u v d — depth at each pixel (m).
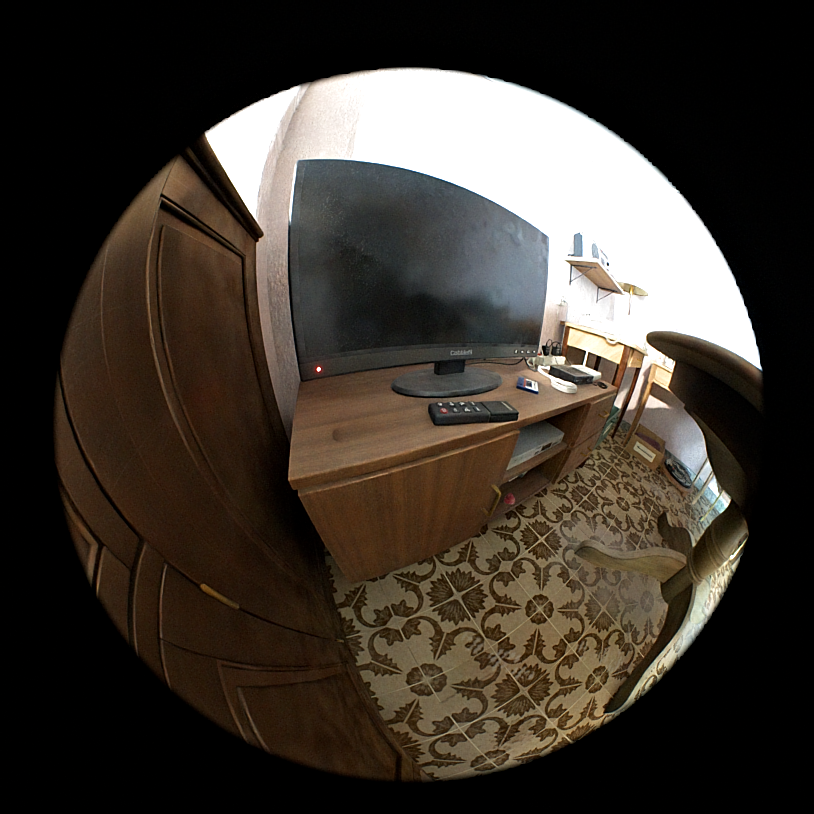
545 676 0.210
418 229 0.295
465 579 0.548
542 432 0.630
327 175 0.171
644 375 1.060
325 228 0.234
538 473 0.787
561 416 0.654
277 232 0.336
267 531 0.234
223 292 0.176
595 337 0.741
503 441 0.374
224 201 0.088
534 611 0.414
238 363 0.245
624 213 0.498
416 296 0.369
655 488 0.713
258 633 0.097
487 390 0.486
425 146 0.279
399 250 0.307
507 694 0.196
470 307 0.433
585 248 0.576
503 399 0.456
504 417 0.359
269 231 0.323
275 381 0.480
